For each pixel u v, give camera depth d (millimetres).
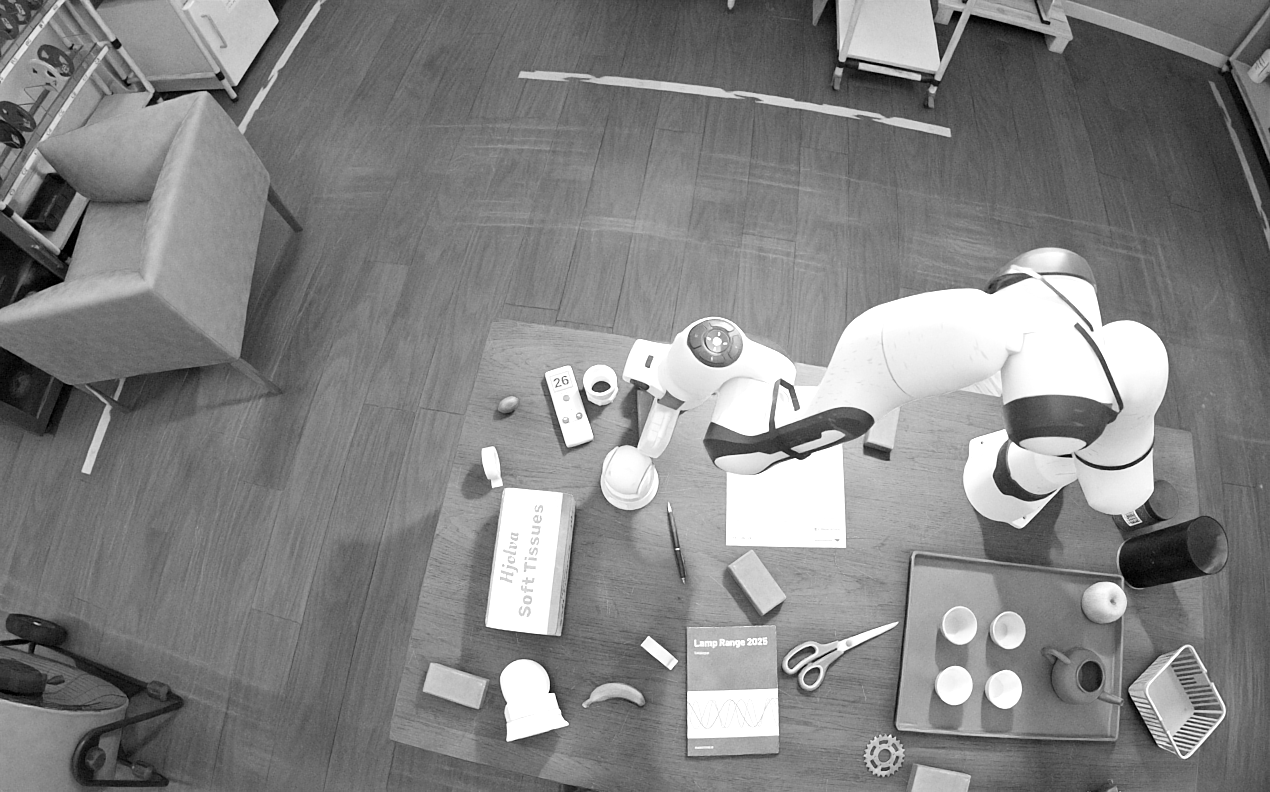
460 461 1186
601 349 1255
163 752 1645
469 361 2076
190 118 1588
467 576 1110
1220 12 2305
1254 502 1771
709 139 2372
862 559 1092
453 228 2268
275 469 1969
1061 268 586
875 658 1030
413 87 2550
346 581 1835
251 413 2043
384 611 1801
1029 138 2357
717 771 977
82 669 1691
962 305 594
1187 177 2286
